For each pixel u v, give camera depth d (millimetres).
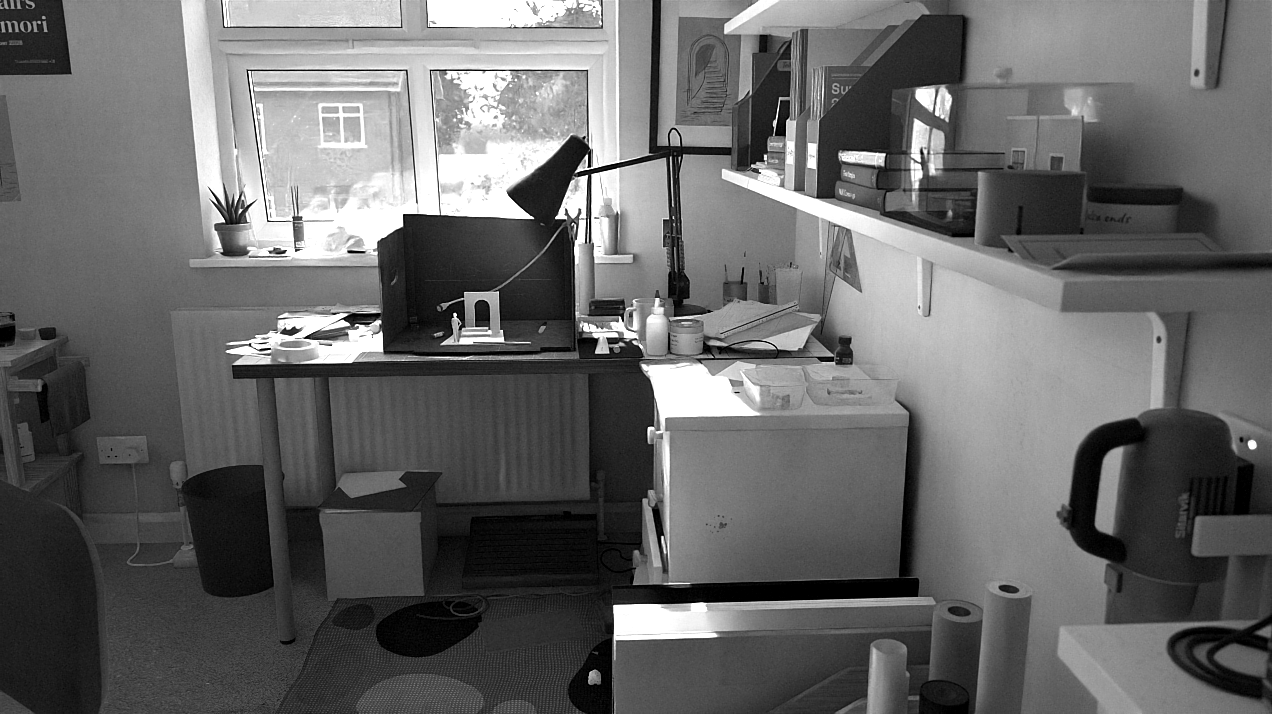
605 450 3141
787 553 1949
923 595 1920
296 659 2433
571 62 3095
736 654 1624
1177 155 1082
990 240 1043
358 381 2963
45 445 3039
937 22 1652
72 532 1171
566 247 2708
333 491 2838
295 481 3015
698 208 2989
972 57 1644
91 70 2810
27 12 2763
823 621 1718
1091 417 1274
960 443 1721
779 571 1956
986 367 1605
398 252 2613
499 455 3038
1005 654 1240
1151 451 930
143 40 2800
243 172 3171
